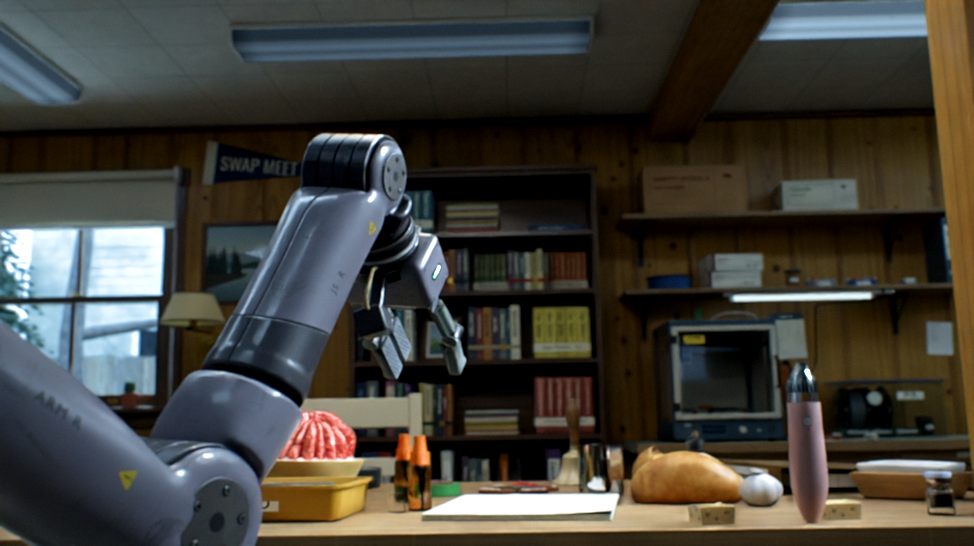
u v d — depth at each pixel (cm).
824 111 420.3
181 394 59.9
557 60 357.0
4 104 395.0
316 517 108.6
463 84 380.8
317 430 131.9
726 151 421.3
